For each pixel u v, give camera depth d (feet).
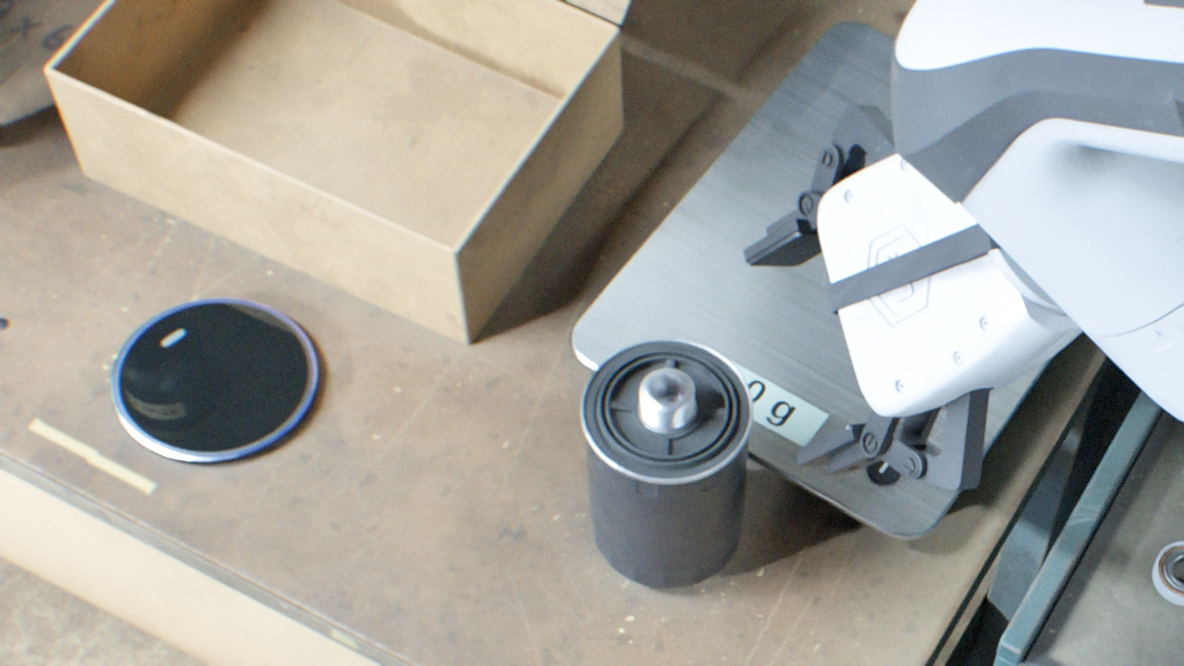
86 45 3.614
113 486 3.514
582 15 3.791
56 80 3.552
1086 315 2.289
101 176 3.759
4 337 3.608
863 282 2.890
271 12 4.003
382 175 3.874
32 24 3.914
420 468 3.624
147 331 3.630
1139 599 3.298
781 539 3.677
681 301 3.762
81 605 5.549
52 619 5.518
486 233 3.599
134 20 3.715
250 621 3.995
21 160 3.776
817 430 3.685
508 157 3.940
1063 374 3.938
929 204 2.812
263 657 4.013
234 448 3.555
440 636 3.487
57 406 3.564
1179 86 1.816
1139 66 1.900
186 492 3.531
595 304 3.729
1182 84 1.815
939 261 2.774
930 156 2.166
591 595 3.567
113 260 3.713
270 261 3.765
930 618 3.654
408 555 3.545
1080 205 2.162
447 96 3.981
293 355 3.656
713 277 3.798
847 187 2.915
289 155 3.861
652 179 3.987
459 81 4.002
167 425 3.554
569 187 3.881
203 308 3.669
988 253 2.755
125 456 3.543
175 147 3.580
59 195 3.756
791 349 3.754
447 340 3.751
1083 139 2.025
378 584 3.512
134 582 4.024
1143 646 3.260
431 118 3.952
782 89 4.023
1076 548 3.272
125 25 3.696
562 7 3.793
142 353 3.609
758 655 3.567
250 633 4.000
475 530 3.587
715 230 3.846
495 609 3.526
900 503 3.645
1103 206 2.162
